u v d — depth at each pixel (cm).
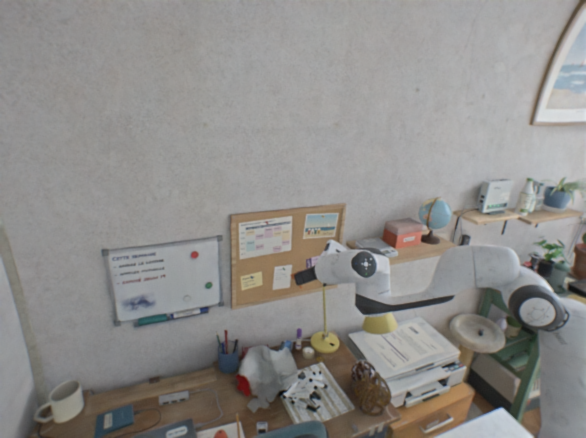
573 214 186.4
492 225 188.7
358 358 152.9
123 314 119.4
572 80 171.9
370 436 122.6
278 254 136.4
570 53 164.0
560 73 166.7
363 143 136.0
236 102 111.1
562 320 75.9
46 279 105.8
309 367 140.3
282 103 117.3
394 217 156.5
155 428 110.8
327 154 131.2
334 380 134.6
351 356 147.8
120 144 101.8
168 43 97.6
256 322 145.4
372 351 150.3
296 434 91.2
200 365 141.5
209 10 98.7
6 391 100.2
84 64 90.9
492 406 210.9
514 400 190.5
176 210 115.4
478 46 142.5
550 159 191.1
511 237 200.9
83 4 86.7
